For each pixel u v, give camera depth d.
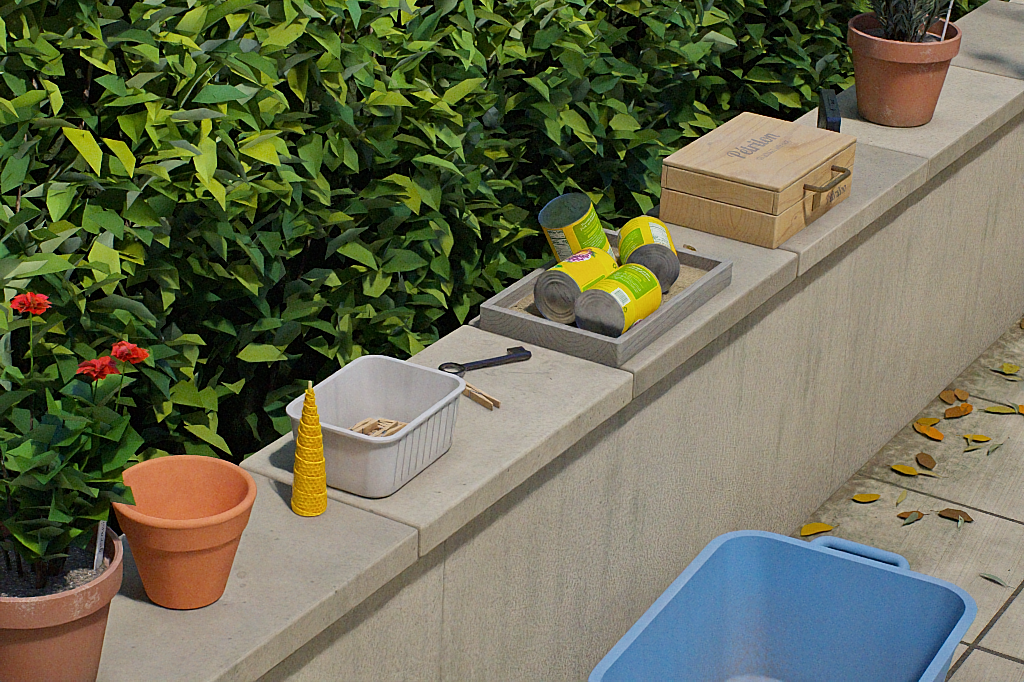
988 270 4.284
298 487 2.569
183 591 2.368
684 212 3.415
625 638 2.995
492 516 2.781
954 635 3.035
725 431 3.359
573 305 3.029
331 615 2.446
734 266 3.296
